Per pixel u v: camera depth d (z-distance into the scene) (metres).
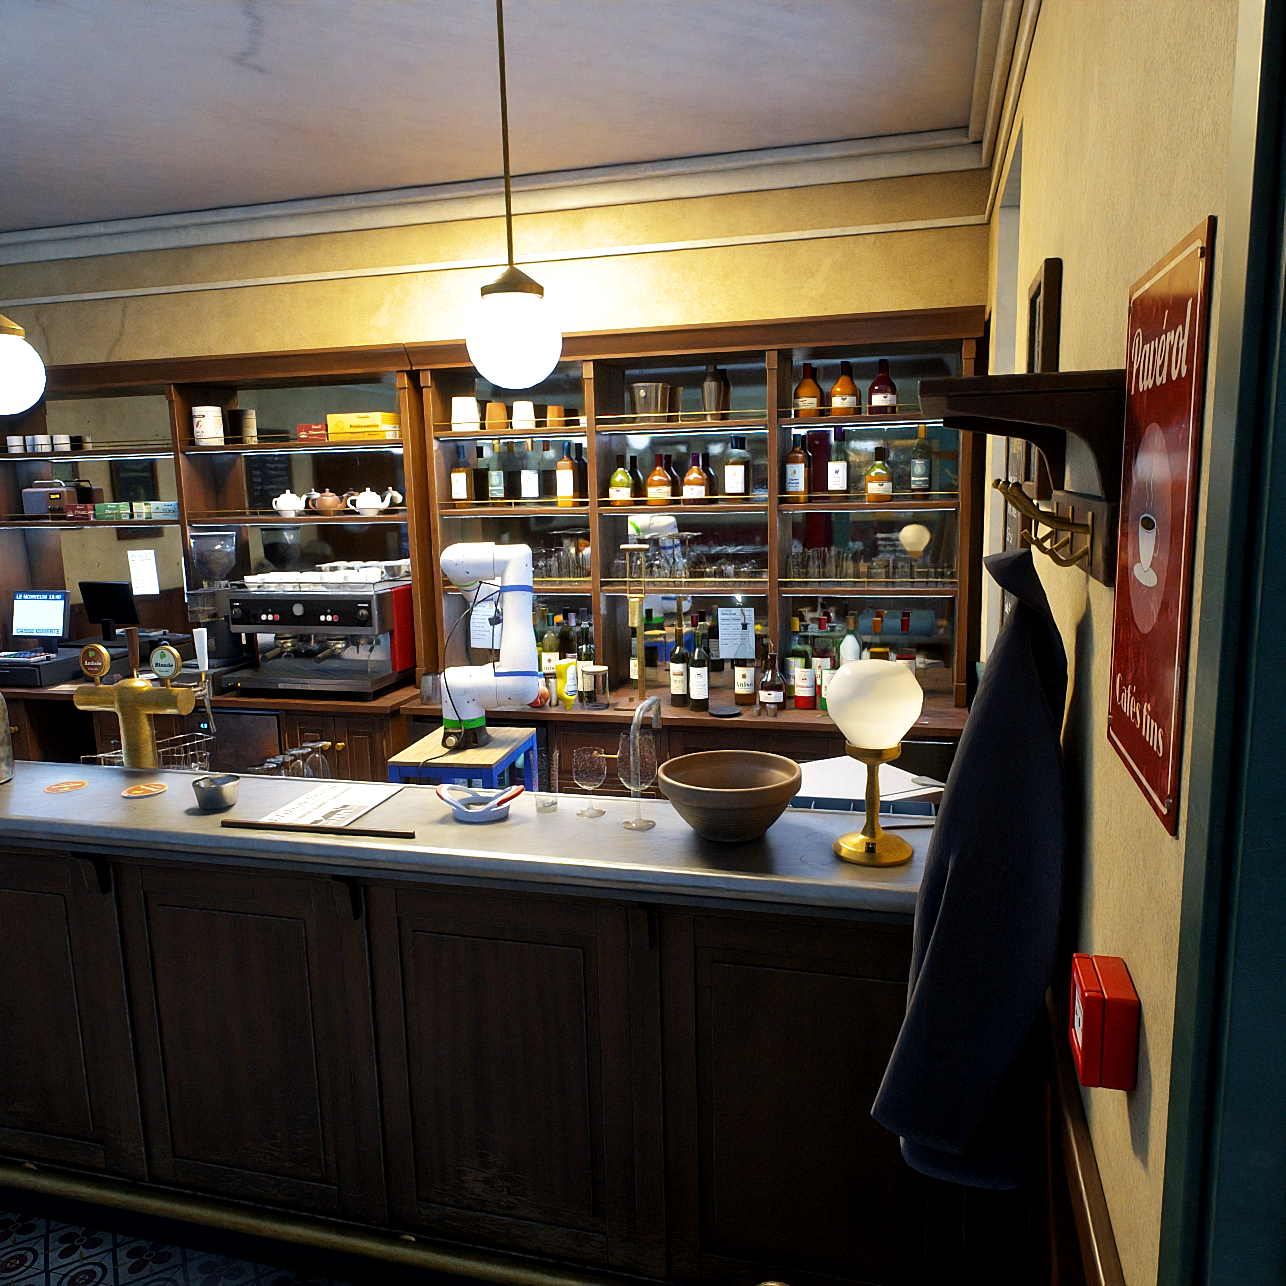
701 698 3.866
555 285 4.242
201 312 4.697
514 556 3.324
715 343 3.838
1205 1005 0.664
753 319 4.055
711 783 2.154
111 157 3.773
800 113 3.495
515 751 3.329
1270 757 0.608
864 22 2.794
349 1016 2.233
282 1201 2.387
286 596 4.291
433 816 2.195
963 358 3.641
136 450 4.631
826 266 3.950
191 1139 2.432
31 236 4.770
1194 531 0.752
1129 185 1.035
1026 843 1.298
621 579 4.134
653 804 2.237
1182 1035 0.700
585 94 3.270
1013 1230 2.046
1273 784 0.610
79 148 3.663
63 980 2.456
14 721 4.667
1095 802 1.165
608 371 4.199
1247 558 0.615
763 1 2.654
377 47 2.874
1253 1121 0.645
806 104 3.411
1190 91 0.791
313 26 2.732
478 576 3.333
